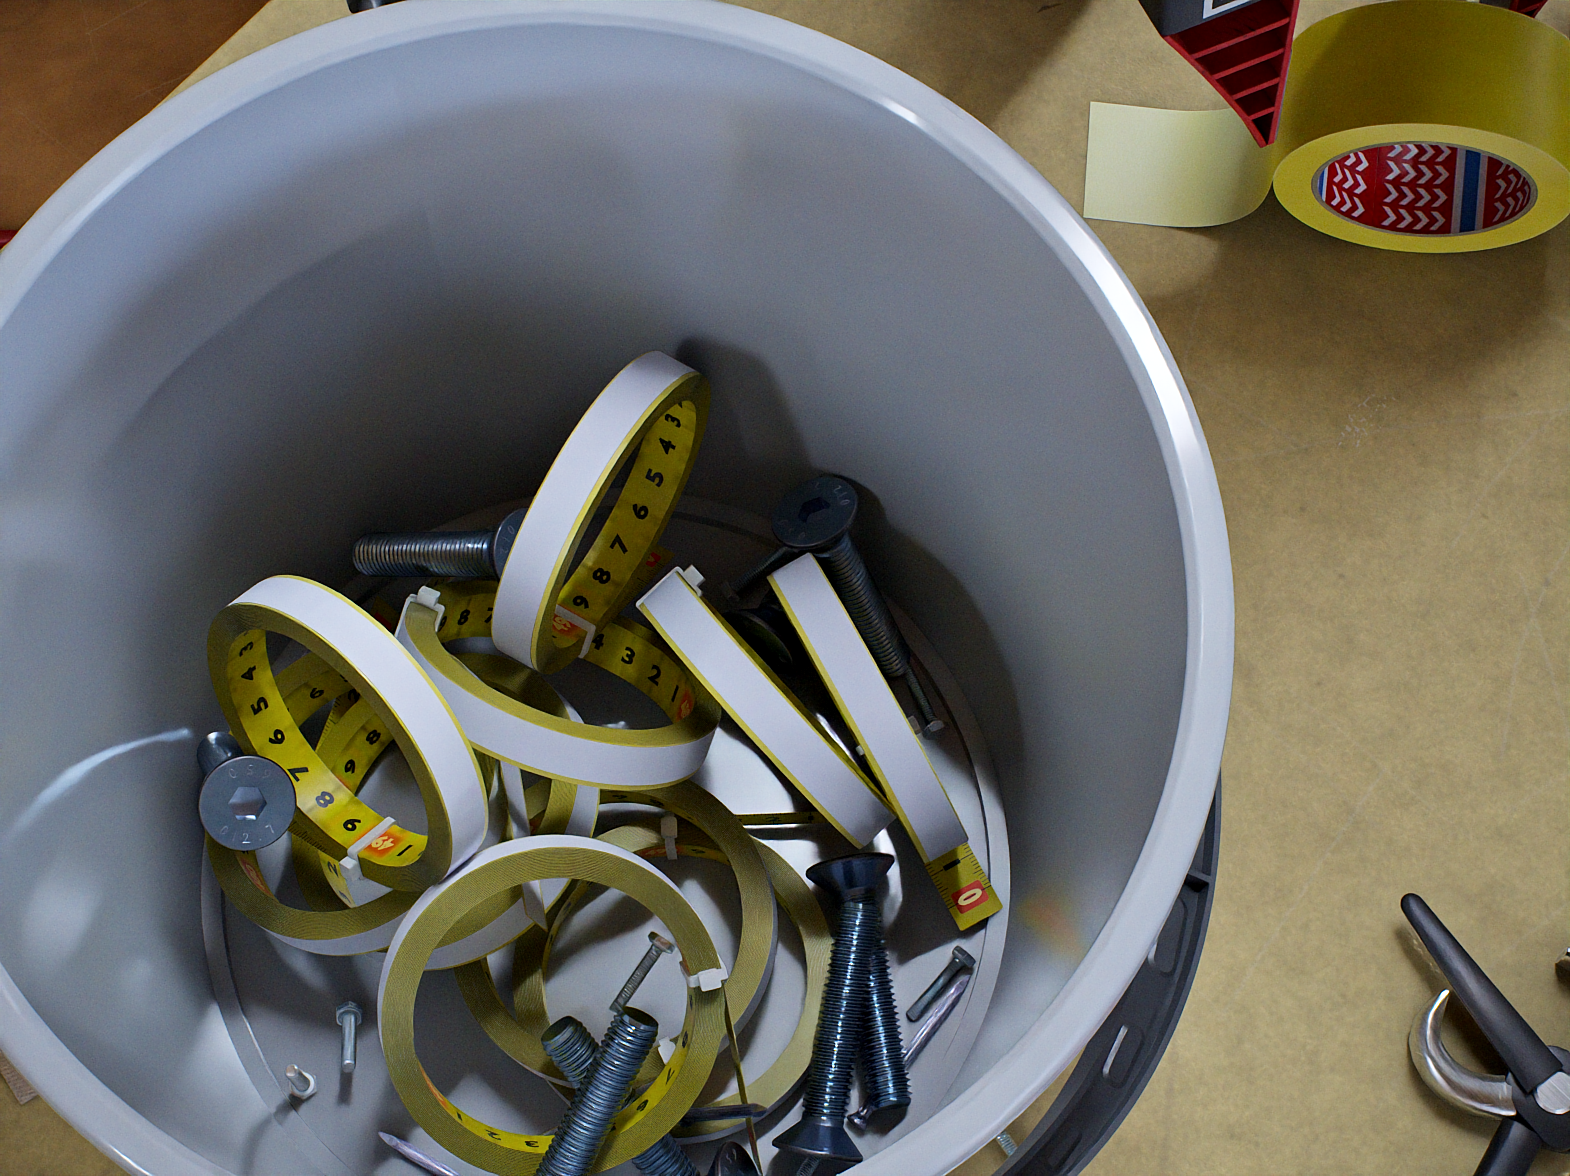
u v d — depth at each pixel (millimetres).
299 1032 940
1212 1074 942
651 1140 885
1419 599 981
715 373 908
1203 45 909
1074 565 825
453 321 879
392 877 885
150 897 891
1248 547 986
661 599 898
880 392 874
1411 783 966
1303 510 989
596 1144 871
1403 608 981
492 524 977
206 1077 862
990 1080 695
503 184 825
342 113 780
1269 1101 940
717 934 948
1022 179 752
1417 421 997
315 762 905
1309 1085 941
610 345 902
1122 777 784
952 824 895
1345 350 1004
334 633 838
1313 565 984
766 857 940
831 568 931
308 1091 933
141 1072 769
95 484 817
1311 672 975
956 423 854
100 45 1929
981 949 947
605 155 815
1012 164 753
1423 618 980
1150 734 755
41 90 1921
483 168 817
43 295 754
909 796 883
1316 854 960
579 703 967
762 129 791
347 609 843
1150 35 1033
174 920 912
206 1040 898
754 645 955
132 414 817
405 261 846
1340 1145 936
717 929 949
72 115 1916
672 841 940
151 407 823
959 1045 934
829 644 881
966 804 959
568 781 879
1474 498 990
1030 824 916
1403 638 978
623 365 912
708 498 979
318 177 798
